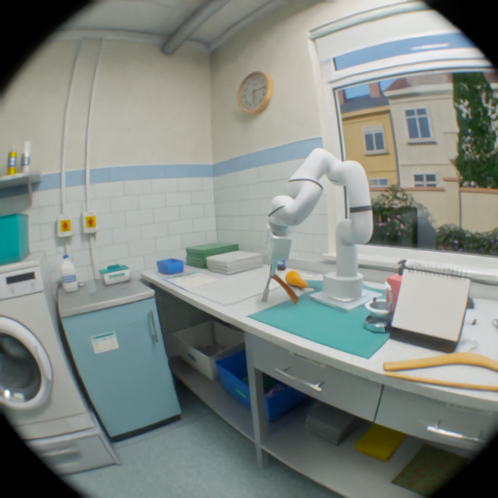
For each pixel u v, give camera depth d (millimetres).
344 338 699
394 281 771
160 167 1748
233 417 1210
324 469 808
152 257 1780
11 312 707
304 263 1481
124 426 1156
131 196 1638
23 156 979
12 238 752
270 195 1617
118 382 1152
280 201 869
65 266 1224
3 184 934
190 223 1950
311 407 1247
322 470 804
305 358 723
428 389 425
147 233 1741
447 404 405
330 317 850
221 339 1969
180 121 1794
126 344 1187
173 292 1281
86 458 843
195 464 1079
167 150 1765
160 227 1800
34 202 1194
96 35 1160
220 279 1407
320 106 1252
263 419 996
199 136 1914
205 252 1660
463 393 361
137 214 1681
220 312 974
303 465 851
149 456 1094
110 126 1461
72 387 882
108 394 1109
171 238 1863
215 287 1269
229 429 1386
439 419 416
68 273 1232
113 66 1361
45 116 1131
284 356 788
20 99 957
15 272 722
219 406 1303
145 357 1256
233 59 1646
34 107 1054
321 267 1398
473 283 806
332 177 901
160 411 1312
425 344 569
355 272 956
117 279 1423
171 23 1387
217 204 2043
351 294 940
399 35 819
